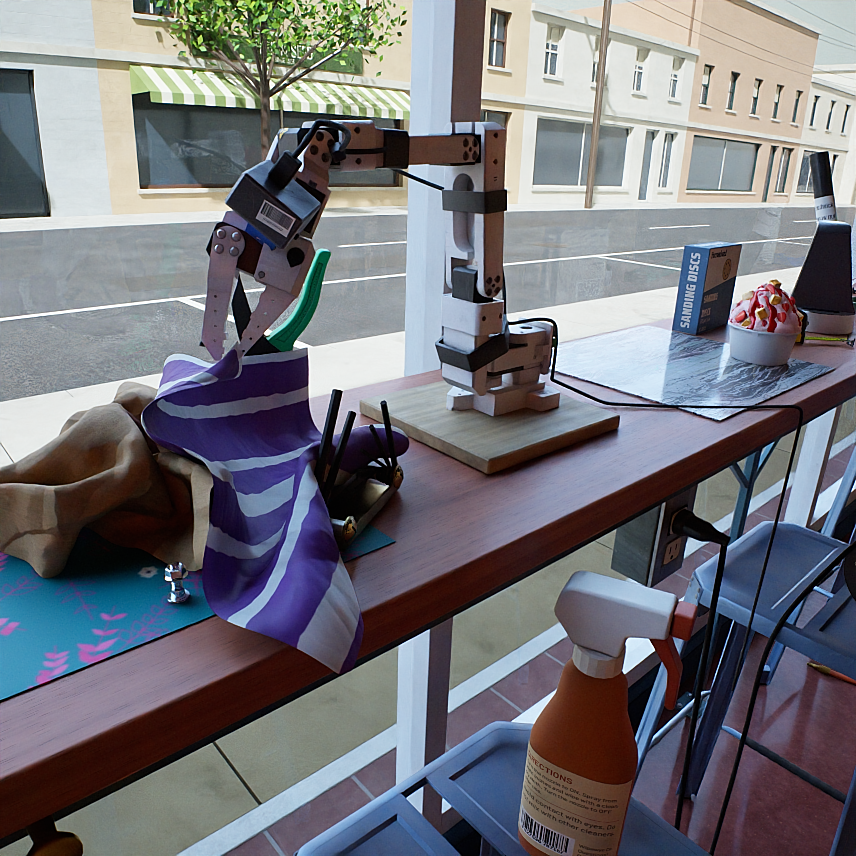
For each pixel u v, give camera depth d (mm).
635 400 763
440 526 487
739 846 1400
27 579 405
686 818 1465
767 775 1575
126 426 426
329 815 1297
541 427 634
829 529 1686
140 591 399
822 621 900
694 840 1413
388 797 631
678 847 588
